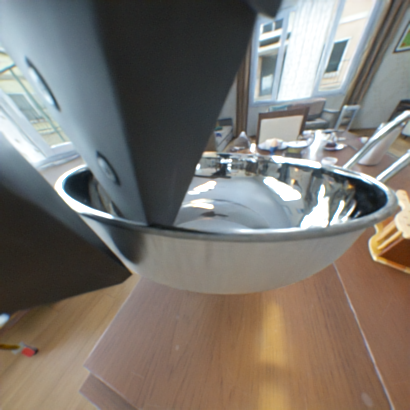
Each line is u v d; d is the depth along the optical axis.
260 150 0.931
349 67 2.872
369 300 0.235
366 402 0.162
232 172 0.268
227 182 0.272
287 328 0.220
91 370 0.211
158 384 0.192
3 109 0.953
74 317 0.939
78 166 1.370
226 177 0.273
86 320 0.916
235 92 3.712
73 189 0.088
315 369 0.185
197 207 0.224
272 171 0.223
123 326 0.250
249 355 0.203
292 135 1.160
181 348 0.218
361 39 2.620
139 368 0.206
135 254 0.054
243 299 0.260
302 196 0.176
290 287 0.265
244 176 0.259
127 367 0.209
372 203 0.079
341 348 0.197
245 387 0.181
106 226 0.050
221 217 0.196
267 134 1.209
